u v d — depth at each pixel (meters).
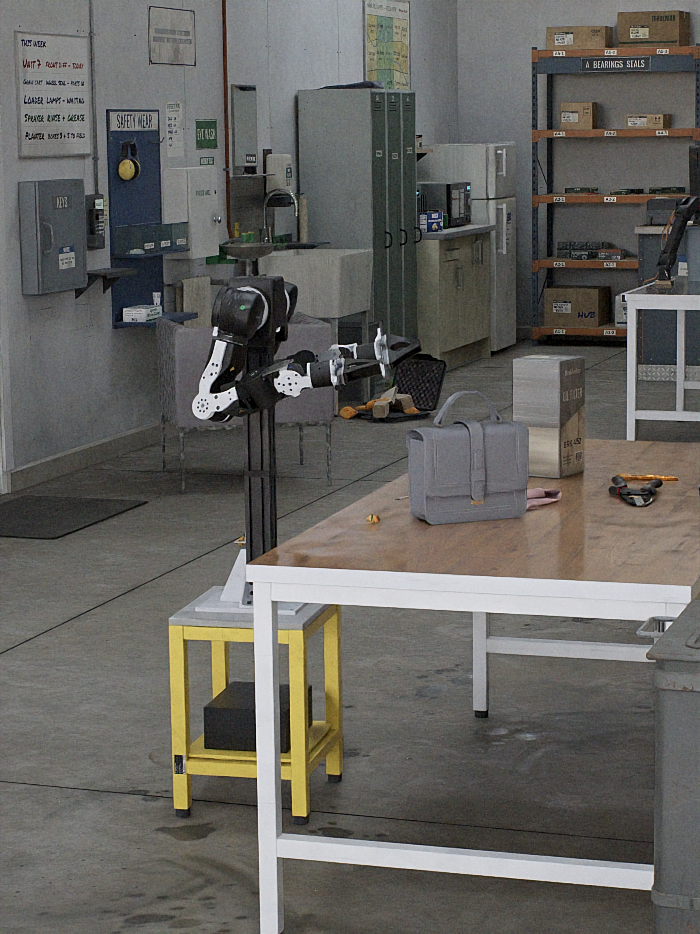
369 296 12.370
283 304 5.012
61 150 9.962
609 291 15.821
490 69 15.956
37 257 9.628
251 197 12.241
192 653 6.618
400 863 4.131
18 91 9.546
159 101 11.008
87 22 10.195
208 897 4.510
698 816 3.449
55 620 7.090
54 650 6.680
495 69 15.943
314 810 5.078
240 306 4.793
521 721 5.811
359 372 4.720
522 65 15.873
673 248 10.893
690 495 4.814
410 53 14.878
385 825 4.961
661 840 3.478
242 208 12.119
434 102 15.514
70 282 9.911
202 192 11.197
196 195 11.124
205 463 10.378
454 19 15.911
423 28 15.200
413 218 13.554
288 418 9.564
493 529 4.443
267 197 12.207
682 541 4.286
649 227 13.284
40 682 6.293
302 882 4.592
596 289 15.523
